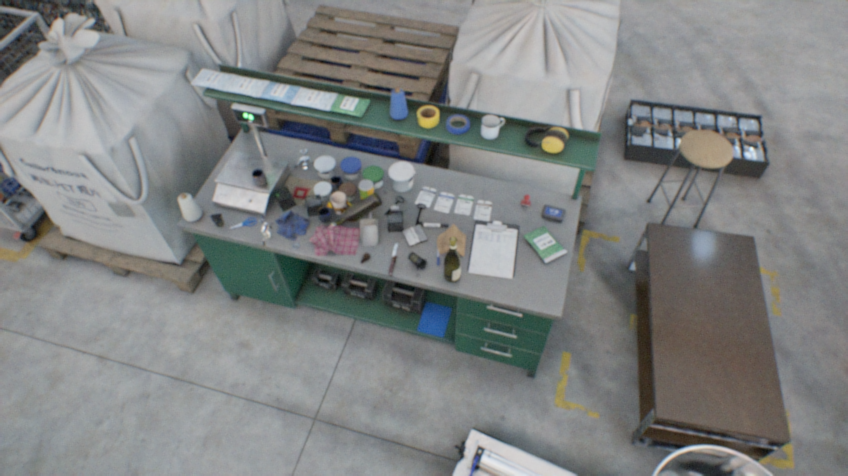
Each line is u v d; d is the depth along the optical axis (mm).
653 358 2968
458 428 3214
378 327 3591
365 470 3093
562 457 3113
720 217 4043
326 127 3851
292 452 3156
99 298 3755
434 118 2772
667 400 2834
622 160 4380
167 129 3279
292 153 3306
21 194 4041
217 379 3412
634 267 3805
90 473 3115
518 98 3326
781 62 5015
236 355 3499
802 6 5488
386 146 3915
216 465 3124
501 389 3341
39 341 3583
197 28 3603
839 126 4543
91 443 3209
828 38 5195
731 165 4208
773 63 5010
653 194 4056
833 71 4930
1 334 3617
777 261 3820
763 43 5175
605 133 4553
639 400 3124
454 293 2761
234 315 3661
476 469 2905
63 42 3008
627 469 3071
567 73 3184
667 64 5034
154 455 3163
